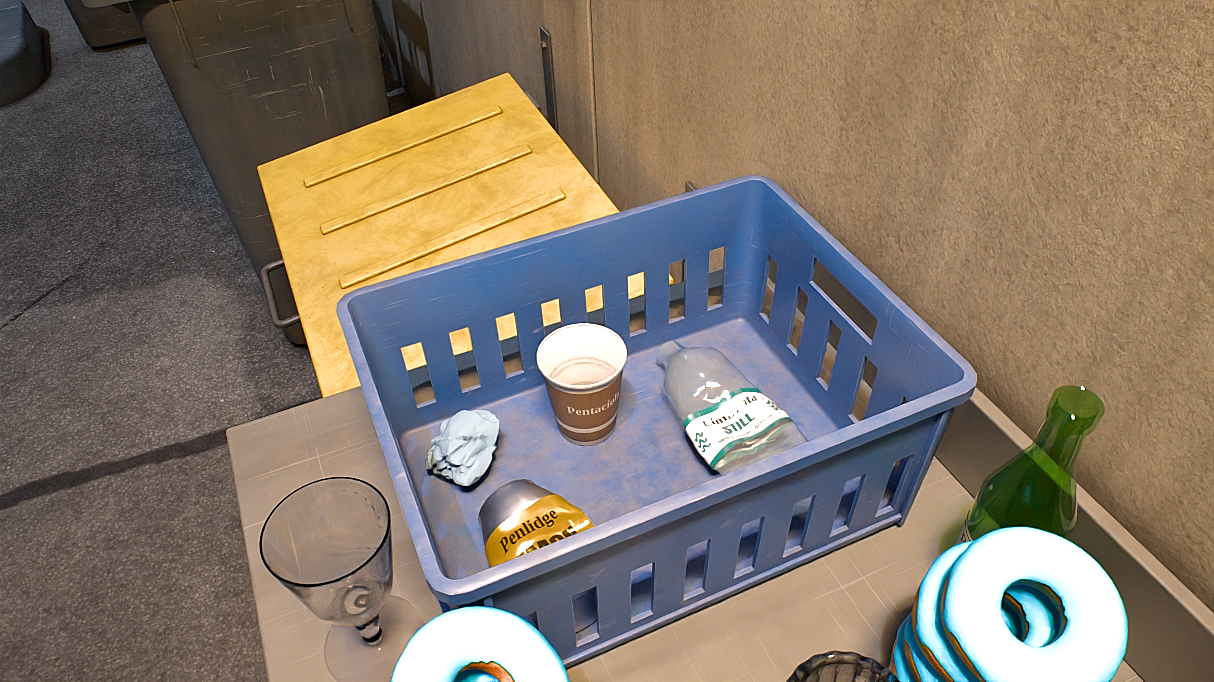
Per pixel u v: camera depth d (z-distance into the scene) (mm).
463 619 476
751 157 966
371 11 1714
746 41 901
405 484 562
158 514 1836
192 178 2774
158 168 2824
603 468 773
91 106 3143
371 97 1807
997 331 689
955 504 738
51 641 1635
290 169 1455
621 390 840
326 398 853
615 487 757
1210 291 513
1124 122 531
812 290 771
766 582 691
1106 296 582
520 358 883
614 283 806
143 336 2241
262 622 682
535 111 1456
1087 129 556
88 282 2410
